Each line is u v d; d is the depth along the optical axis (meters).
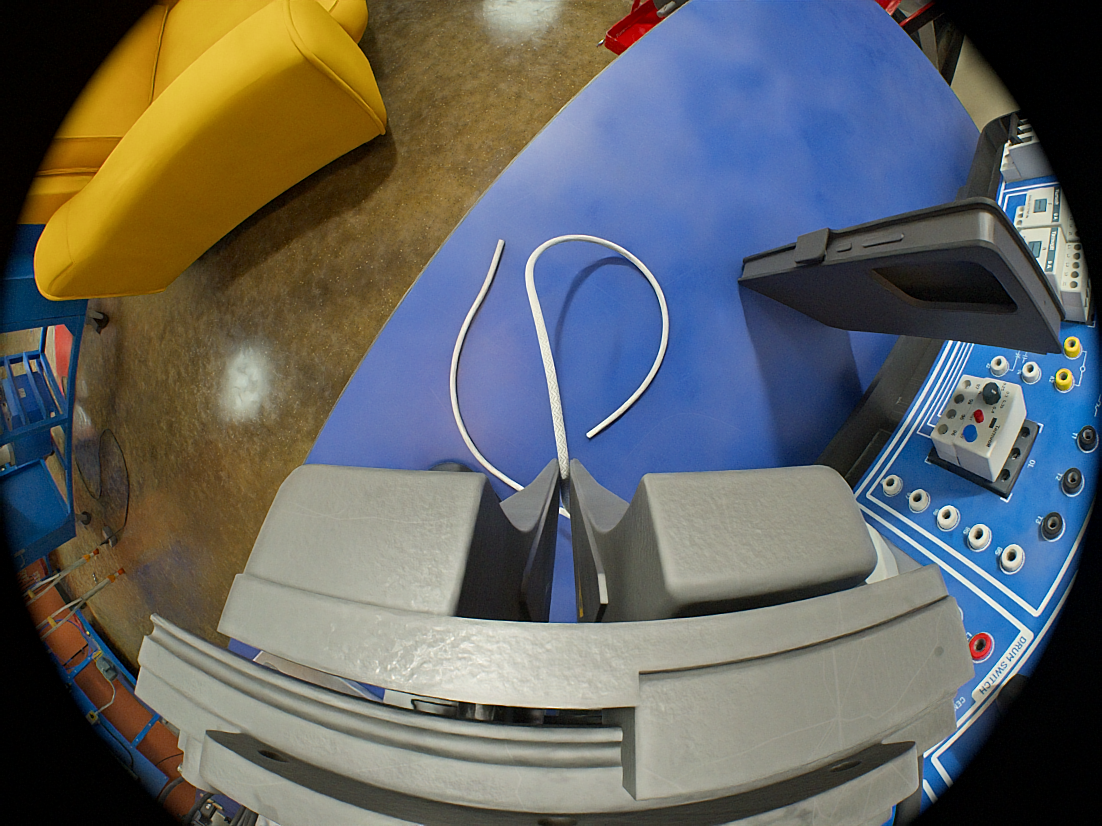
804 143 0.190
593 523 0.067
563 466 0.129
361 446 0.240
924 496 0.140
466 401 0.232
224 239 0.906
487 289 0.216
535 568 0.060
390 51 0.786
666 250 0.211
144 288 0.711
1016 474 0.089
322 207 0.894
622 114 0.194
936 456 0.144
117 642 1.528
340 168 0.870
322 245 0.917
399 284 0.940
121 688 1.447
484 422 0.235
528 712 0.072
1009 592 0.067
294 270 0.931
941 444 0.129
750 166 0.197
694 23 0.173
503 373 0.228
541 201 0.207
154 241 0.572
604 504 0.083
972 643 0.070
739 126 0.191
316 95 0.492
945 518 0.123
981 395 0.111
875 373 0.222
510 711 0.067
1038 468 0.077
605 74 0.187
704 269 0.213
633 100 0.191
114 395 1.028
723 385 0.227
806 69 0.175
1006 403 0.094
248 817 0.104
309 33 0.365
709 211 0.205
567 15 0.759
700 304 0.217
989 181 0.154
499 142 0.859
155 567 1.219
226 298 0.947
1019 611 0.057
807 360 0.222
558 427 0.126
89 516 1.201
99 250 0.440
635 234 0.210
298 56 0.380
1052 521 0.059
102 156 0.384
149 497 1.123
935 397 0.166
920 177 0.186
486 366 0.228
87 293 0.510
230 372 0.996
